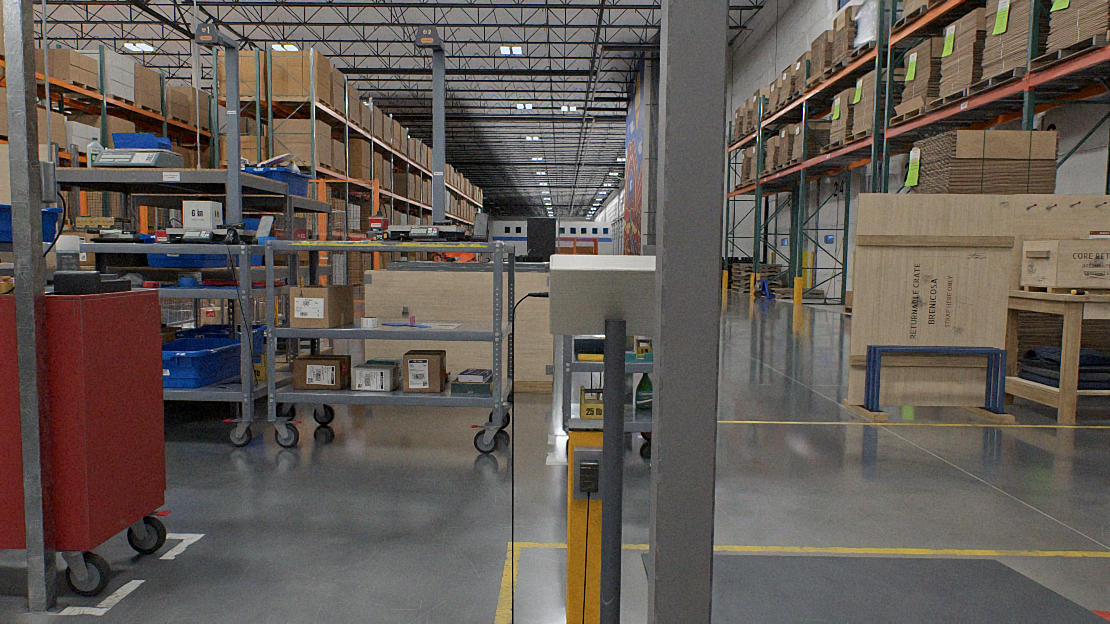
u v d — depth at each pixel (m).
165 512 2.497
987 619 2.004
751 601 2.113
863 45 12.713
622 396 1.324
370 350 5.507
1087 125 9.449
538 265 5.442
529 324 5.470
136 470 2.370
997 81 8.919
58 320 2.090
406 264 5.469
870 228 4.825
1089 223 5.174
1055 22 7.984
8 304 2.087
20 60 1.964
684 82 0.603
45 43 5.196
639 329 1.355
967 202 4.800
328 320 3.771
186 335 4.690
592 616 1.756
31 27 1.995
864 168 16.453
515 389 5.509
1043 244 4.895
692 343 0.619
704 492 0.629
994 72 9.052
